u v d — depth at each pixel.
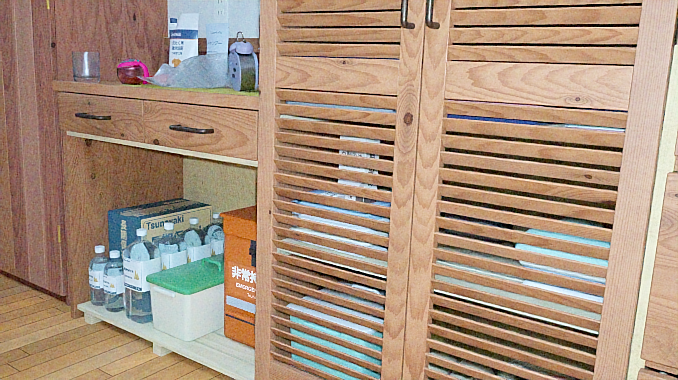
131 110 1.753
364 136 1.292
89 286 2.154
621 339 1.029
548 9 1.026
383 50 1.228
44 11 2.034
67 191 2.043
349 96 1.284
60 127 1.978
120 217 2.116
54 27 2.042
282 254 1.456
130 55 2.294
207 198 2.365
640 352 1.038
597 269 1.040
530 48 1.053
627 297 1.014
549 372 1.594
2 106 2.279
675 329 0.980
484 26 1.640
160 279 1.896
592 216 1.040
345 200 1.325
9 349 1.888
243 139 1.510
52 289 2.245
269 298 1.498
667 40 0.931
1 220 2.402
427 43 1.163
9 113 2.256
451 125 1.166
